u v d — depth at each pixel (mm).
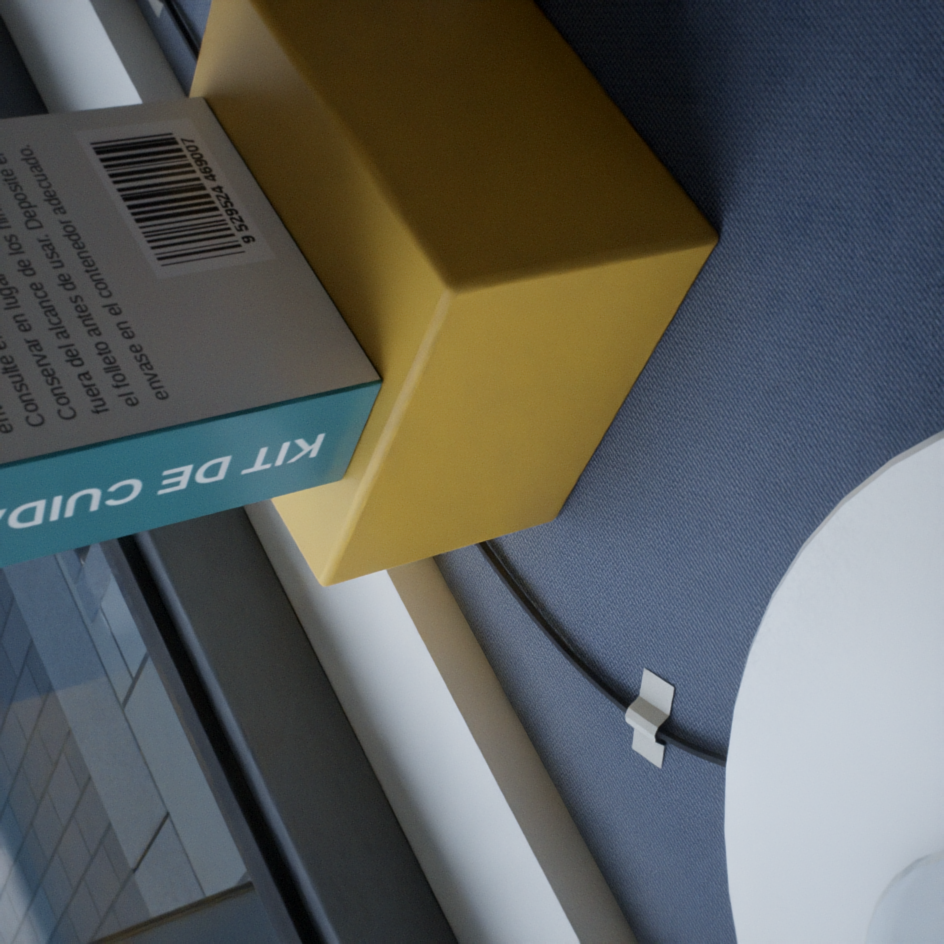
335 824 733
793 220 490
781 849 476
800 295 495
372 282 498
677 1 509
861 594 426
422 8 541
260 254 522
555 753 664
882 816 439
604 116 535
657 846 621
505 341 501
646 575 588
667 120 525
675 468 562
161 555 774
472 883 703
